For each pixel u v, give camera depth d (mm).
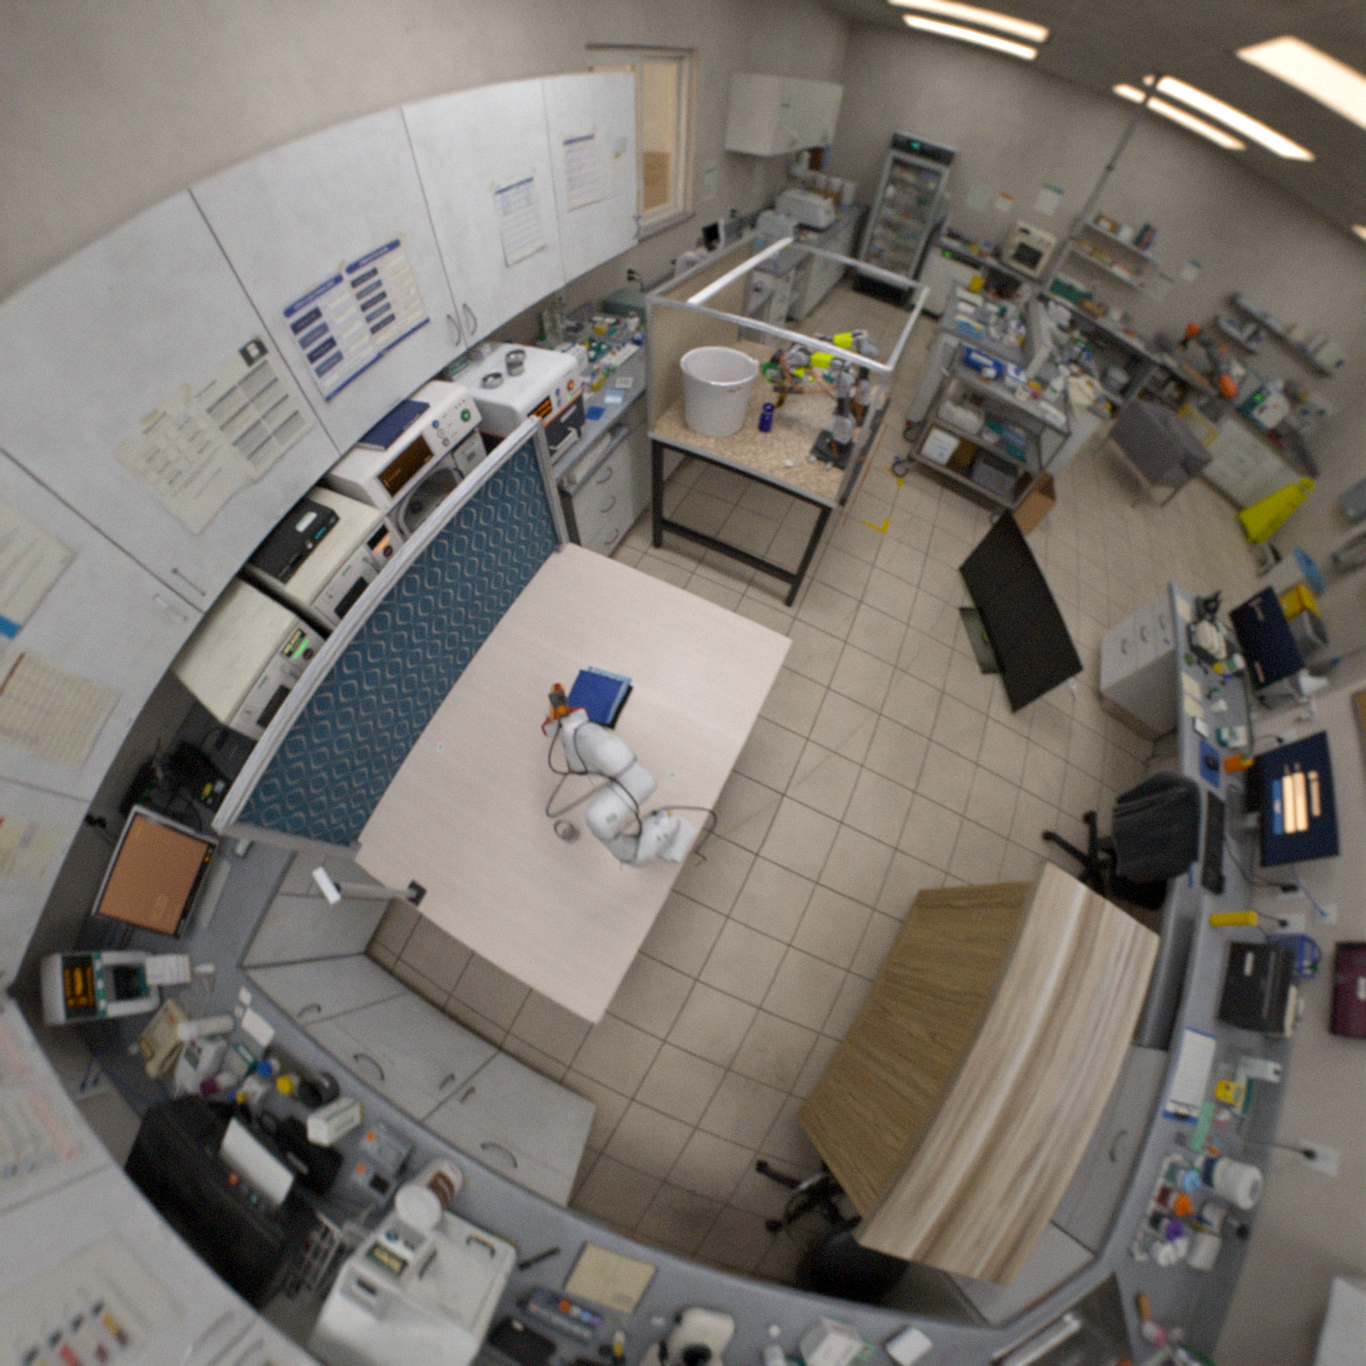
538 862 1359
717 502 2777
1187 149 1565
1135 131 1690
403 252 851
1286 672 1330
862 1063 1475
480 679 1557
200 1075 821
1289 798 1108
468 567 1331
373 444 1096
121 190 376
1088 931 1103
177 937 939
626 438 2000
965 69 1950
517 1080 1480
